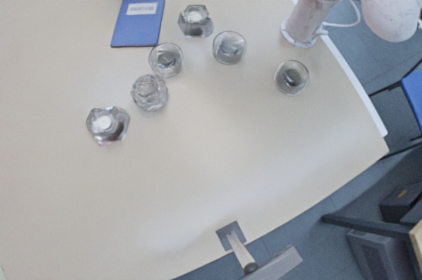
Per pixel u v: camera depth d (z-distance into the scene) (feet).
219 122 1.998
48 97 2.029
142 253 1.738
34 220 1.758
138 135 1.959
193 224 1.804
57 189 1.833
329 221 3.798
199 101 2.038
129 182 1.868
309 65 2.152
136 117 1.995
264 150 1.951
